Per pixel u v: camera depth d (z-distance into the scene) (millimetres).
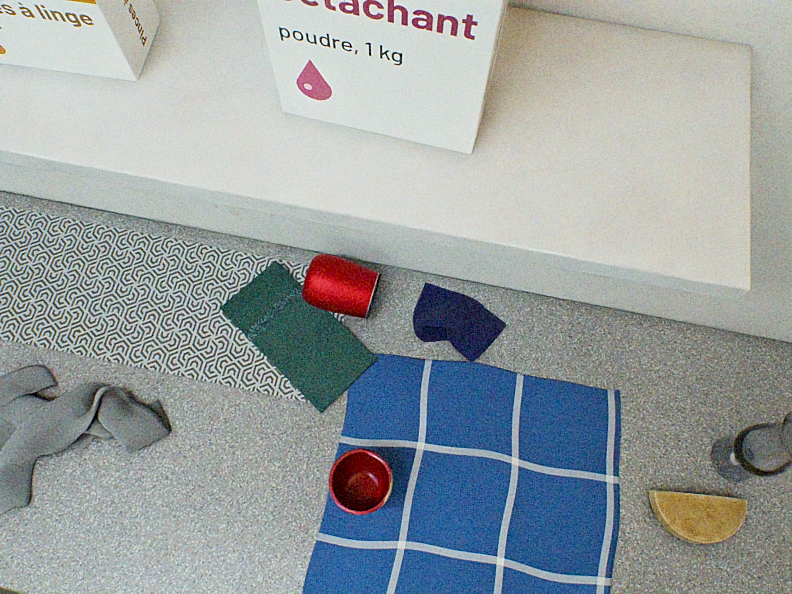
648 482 1019
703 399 1070
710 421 1056
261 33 574
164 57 562
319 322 1101
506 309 1124
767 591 963
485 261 1070
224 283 1134
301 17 438
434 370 1080
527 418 1053
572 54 570
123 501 997
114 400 1008
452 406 1059
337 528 986
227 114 541
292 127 537
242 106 544
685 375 1085
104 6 485
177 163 522
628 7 571
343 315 1115
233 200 524
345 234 1083
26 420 978
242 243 1165
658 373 1085
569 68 564
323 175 520
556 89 555
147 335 1096
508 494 1008
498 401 1063
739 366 1092
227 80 554
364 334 1104
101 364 1078
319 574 961
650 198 516
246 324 1098
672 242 502
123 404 1017
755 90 627
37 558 965
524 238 502
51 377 1064
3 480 975
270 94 549
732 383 1081
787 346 1106
